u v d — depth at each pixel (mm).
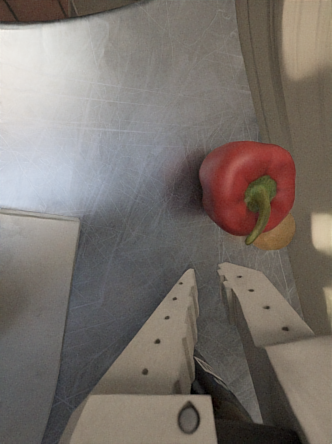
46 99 165
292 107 280
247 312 76
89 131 181
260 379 63
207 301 271
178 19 194
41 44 159
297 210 353
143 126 198
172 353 67
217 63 217
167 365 64
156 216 220
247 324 72
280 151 180
